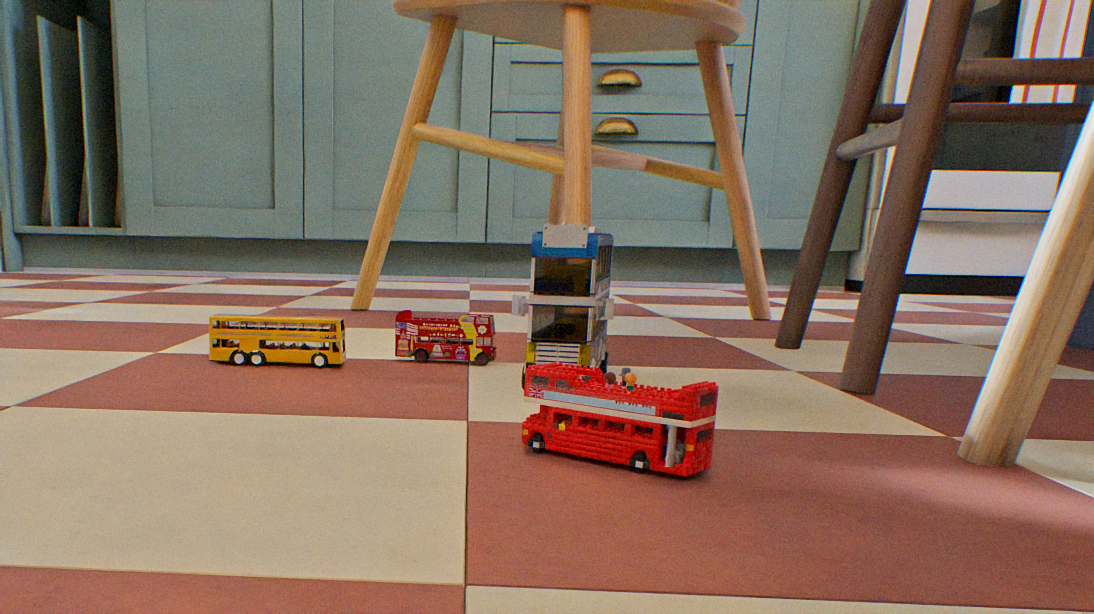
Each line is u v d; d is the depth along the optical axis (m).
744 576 0.349
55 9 2.627
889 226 0.759
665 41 1.417
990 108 0.966
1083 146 0.480
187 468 0.489
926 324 1.469
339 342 0.852
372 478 0.477
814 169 2.304
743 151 2.297
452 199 2.373
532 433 0.540
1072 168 0.485
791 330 1.078
